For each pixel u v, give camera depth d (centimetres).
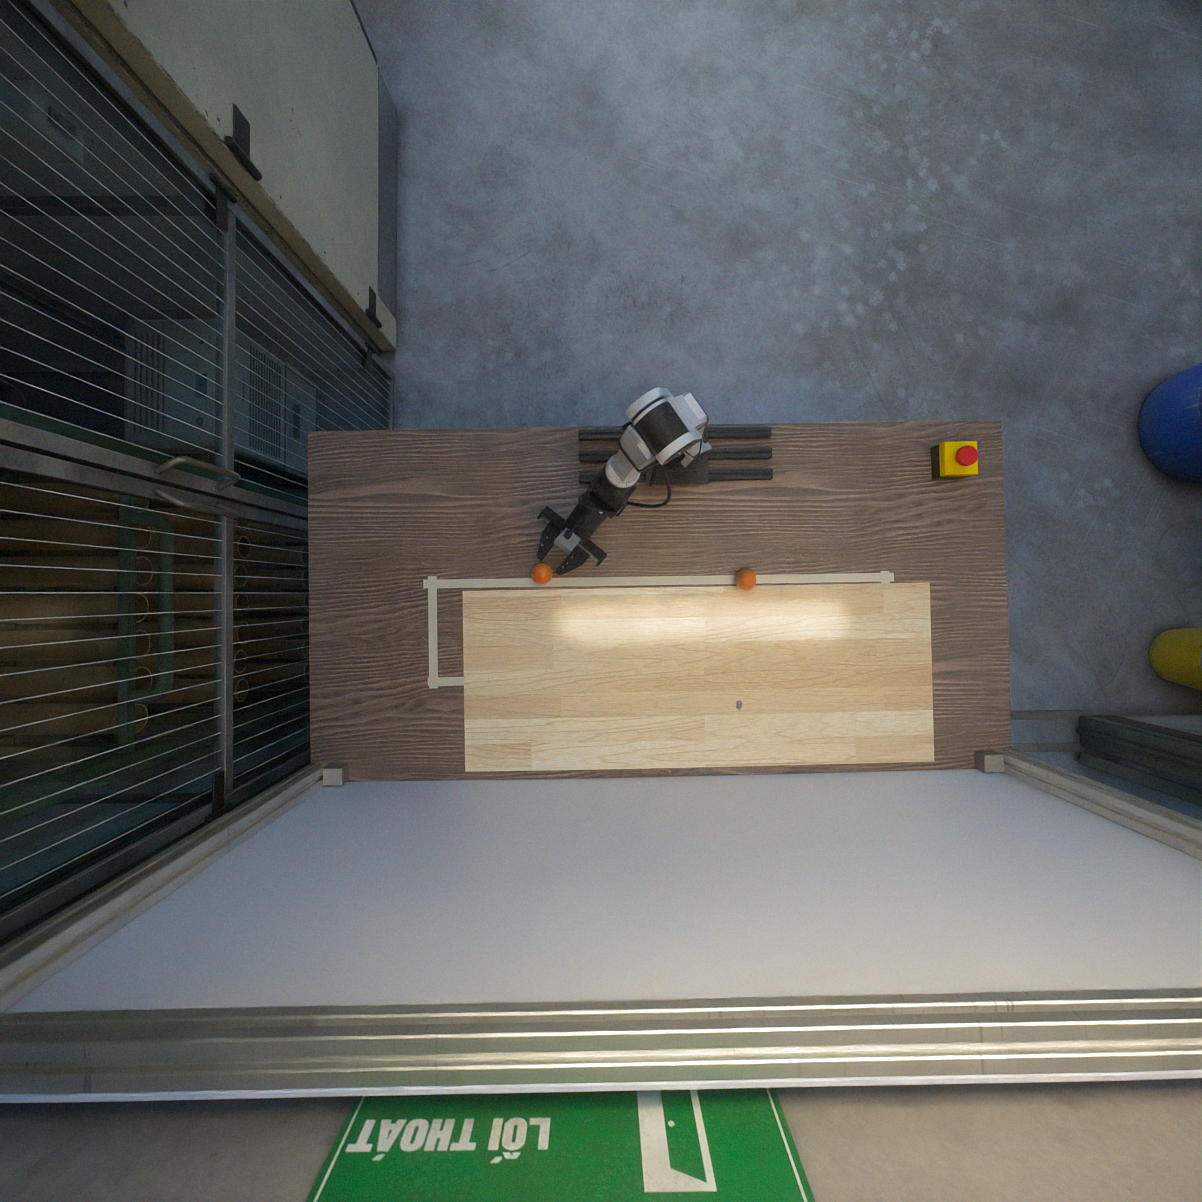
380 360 199.0
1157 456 209.3
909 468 132.2
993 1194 44.7
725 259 215.5
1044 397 214.4
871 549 131.8
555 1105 52.4
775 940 68.3
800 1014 51.2
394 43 217.2
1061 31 217.7
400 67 217.0
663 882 82.7
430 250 215.4
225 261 116.5
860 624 131.3
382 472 132.1
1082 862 85.7
